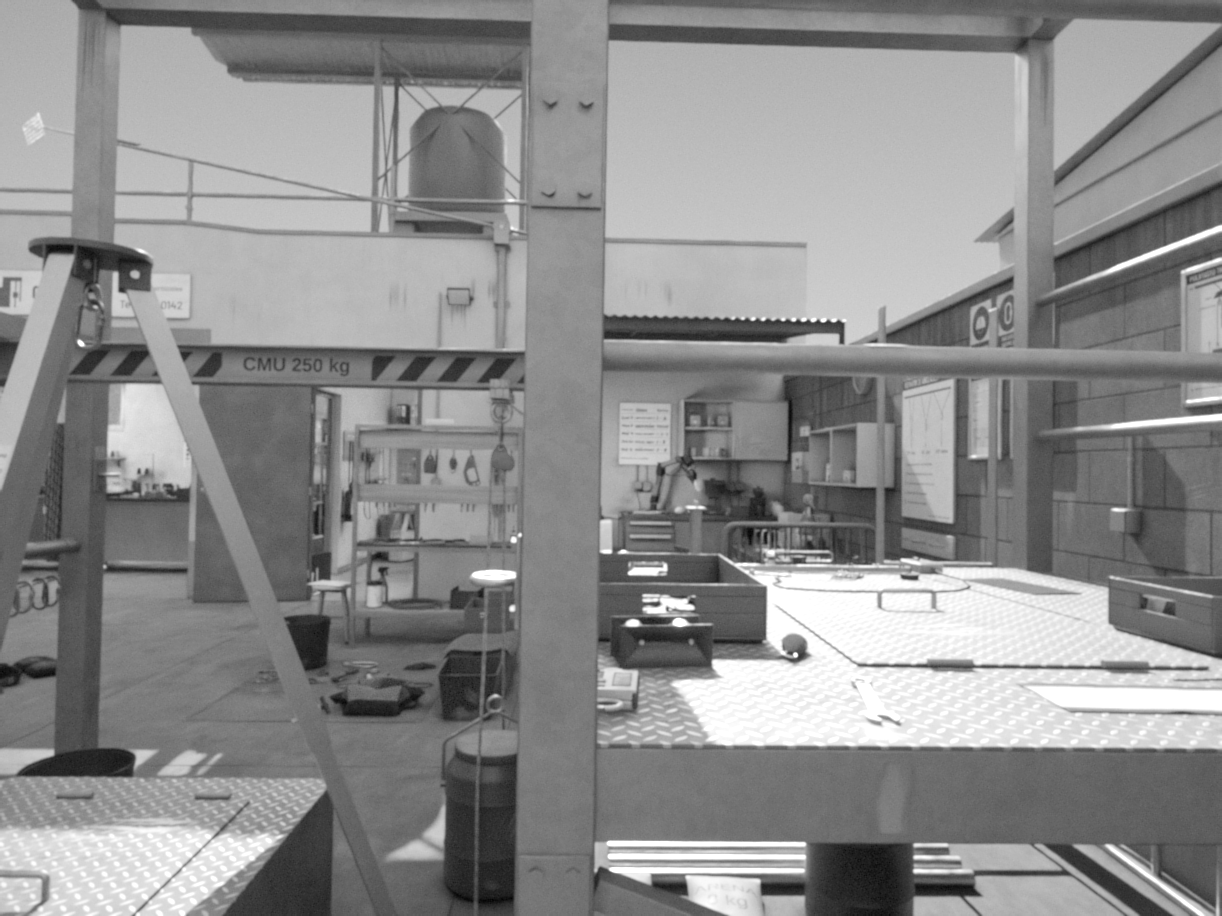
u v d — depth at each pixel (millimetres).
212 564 7482
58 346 1517
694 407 7836
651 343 1056
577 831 1004
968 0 1077
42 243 1553
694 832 1018
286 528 7619
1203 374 1073
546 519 1012
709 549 7206
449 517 7763
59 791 1931
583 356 1018
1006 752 1031
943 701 1231
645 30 2986
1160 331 2697
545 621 1009
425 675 4982
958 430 4163
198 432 1733
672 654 1415
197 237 7761
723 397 7862
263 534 7577
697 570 2209
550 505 1012
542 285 1019
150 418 11852
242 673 4963
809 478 6089
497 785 2387
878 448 3107
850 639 1644
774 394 7877
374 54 8707
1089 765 1033
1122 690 1308
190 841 1670
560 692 1007
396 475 11929
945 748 1029
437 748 3696
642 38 3042
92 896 1453
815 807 1022
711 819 1018
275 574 7591
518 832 1002
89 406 2871
